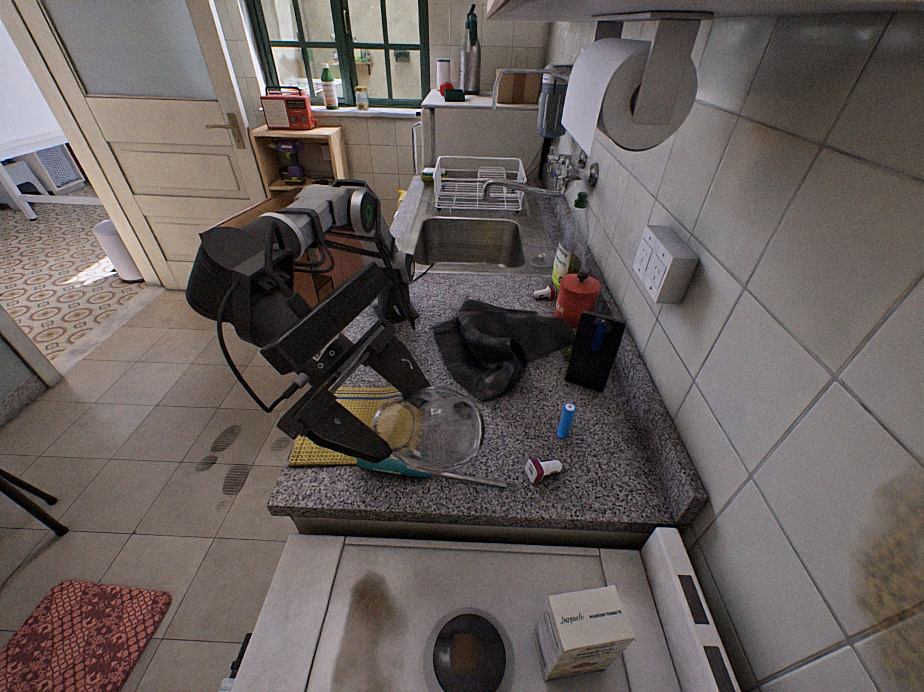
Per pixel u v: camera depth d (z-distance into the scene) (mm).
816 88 374
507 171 1622
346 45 2032
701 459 533
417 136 2195
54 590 1260
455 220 1413
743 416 456
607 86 433
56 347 2203
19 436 1735
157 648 1161
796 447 381
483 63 1976
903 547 286
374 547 565
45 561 1340
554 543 604
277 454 1687
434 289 1030
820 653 348
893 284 299
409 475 593
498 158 1592
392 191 2390
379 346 402
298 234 432
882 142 311
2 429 1762
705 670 405
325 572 533
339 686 446
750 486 440
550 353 814
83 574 1311
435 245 1466
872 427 311
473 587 527
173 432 1767
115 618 1204
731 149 495
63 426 1781
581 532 579
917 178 286
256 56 2035
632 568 544
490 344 736
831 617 339
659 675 454
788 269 399
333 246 524
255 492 1550
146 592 1261
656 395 650
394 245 772
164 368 2088
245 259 349
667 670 458
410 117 2103
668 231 627
